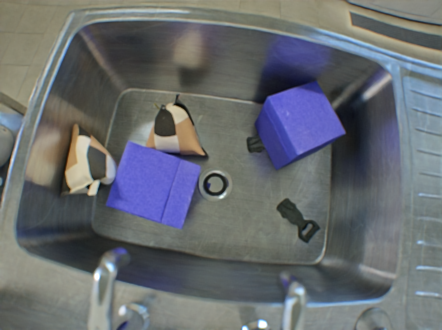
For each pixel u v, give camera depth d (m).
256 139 0.640
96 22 0.407
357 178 0.505
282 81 0.555
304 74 0.511
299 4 1.535
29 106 0.359
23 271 0.302
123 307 0.295
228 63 0.520
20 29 1.449
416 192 0.353
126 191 0.451
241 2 1.513
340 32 1.493
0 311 0.269
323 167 0.642
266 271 0.504
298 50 0.438
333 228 0.576
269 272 0.497
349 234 0.496
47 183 0.404
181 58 0.521
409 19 1.575
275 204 0.619
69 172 0.436
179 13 0.405
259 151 0.636
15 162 0.337
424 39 1.537
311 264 0.586
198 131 0.653
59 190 0.447
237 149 0.645
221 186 0.621
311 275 0.485
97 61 0.507
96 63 0.509
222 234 0.600
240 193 0.622
